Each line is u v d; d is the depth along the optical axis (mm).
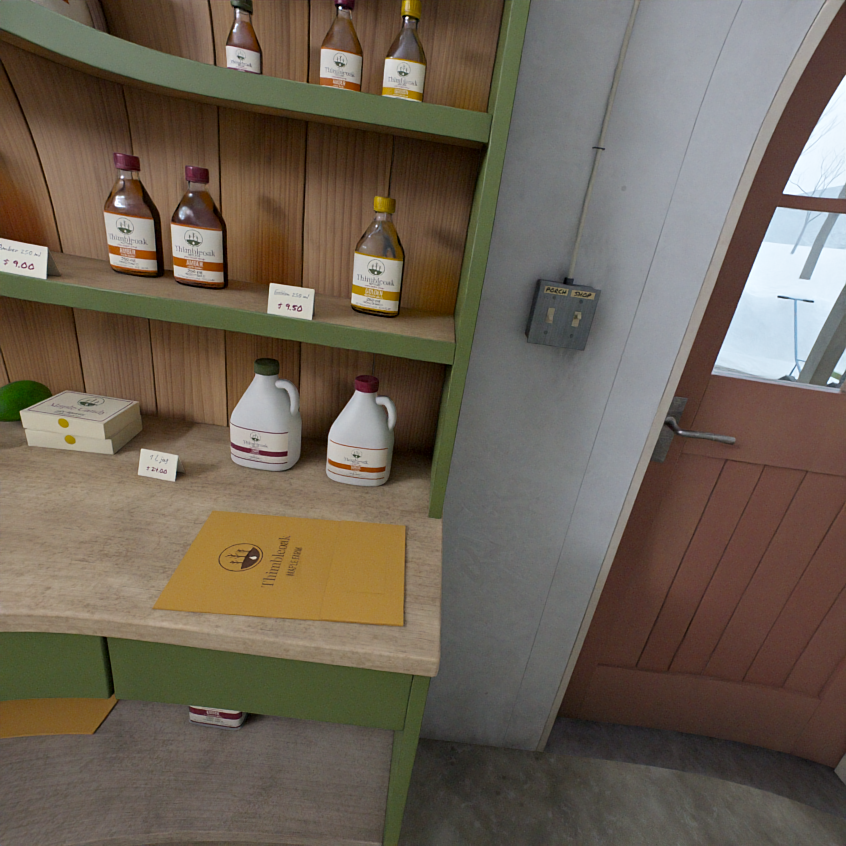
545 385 958
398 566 689
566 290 835
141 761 832
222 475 833
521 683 1296
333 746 891
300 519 754
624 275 871
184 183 812
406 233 836
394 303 781
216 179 808
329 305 806
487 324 911
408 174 799
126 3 727
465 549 1125
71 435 823
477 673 1284
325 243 845
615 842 1245
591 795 1325
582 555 1123
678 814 1328
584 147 792
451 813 1236
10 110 784
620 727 1509
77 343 929
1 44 757
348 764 867
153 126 780
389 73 670
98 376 954
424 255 849
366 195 813
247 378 949
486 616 1205
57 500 716
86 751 841
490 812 1251
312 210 825
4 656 603
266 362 821
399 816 728
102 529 676
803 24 735
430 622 614
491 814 1247
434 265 855
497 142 608
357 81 686
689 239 845
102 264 828
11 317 911
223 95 609
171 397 969
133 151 795
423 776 1303
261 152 791
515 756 1386
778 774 1478
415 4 642
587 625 1208
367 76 746
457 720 1361
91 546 645
